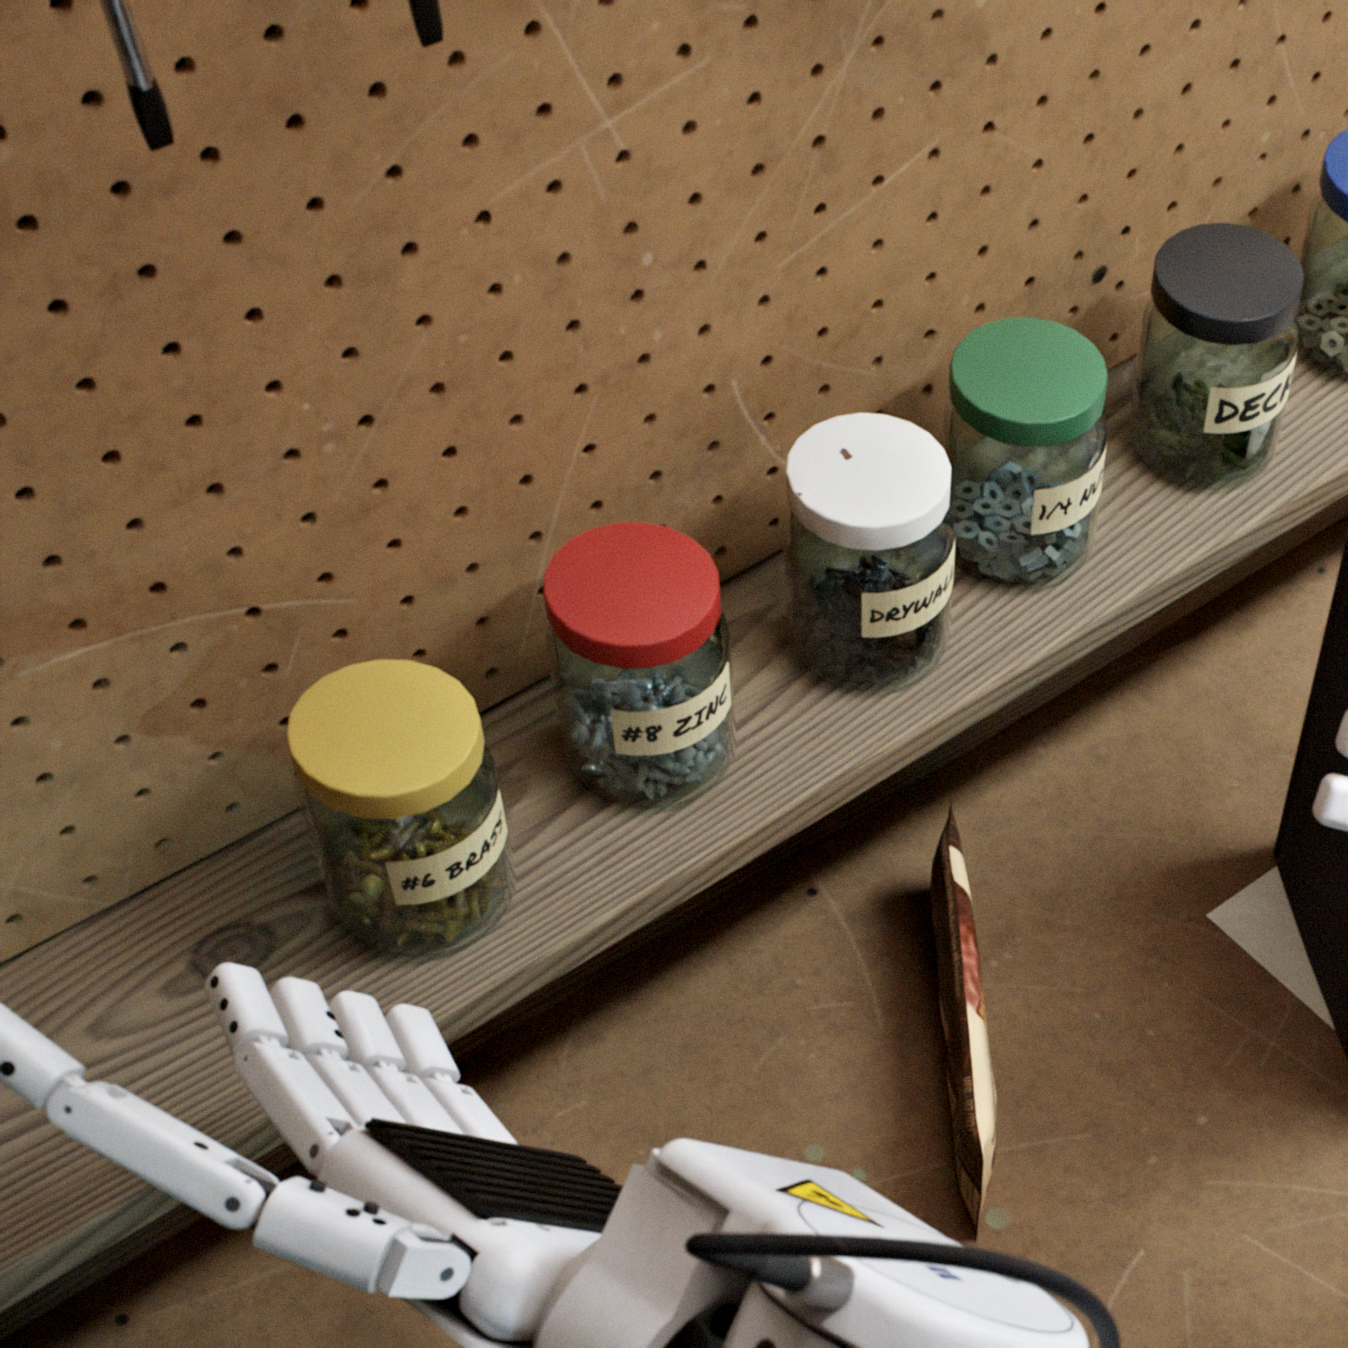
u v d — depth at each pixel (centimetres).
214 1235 95.6
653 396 81.8
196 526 72.2
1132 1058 103.6
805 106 78.1
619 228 75.9
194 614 74.4
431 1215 60.5
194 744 77.9
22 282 63.4
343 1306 94.2
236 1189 57.6
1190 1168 100.6
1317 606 120.5
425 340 73.5
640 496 84.7
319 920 81.0
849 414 89.7
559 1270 59.4
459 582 81.3
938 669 89.8
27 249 62.9
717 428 85.1
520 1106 100.0
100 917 80.4
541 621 85.4
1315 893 104.8
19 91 60.1
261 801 81.8
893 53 79.3
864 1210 57.9
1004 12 81.7
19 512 67.8
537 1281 58.8
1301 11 93.2
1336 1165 101.2
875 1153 99.9
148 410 68.4
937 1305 51.6
